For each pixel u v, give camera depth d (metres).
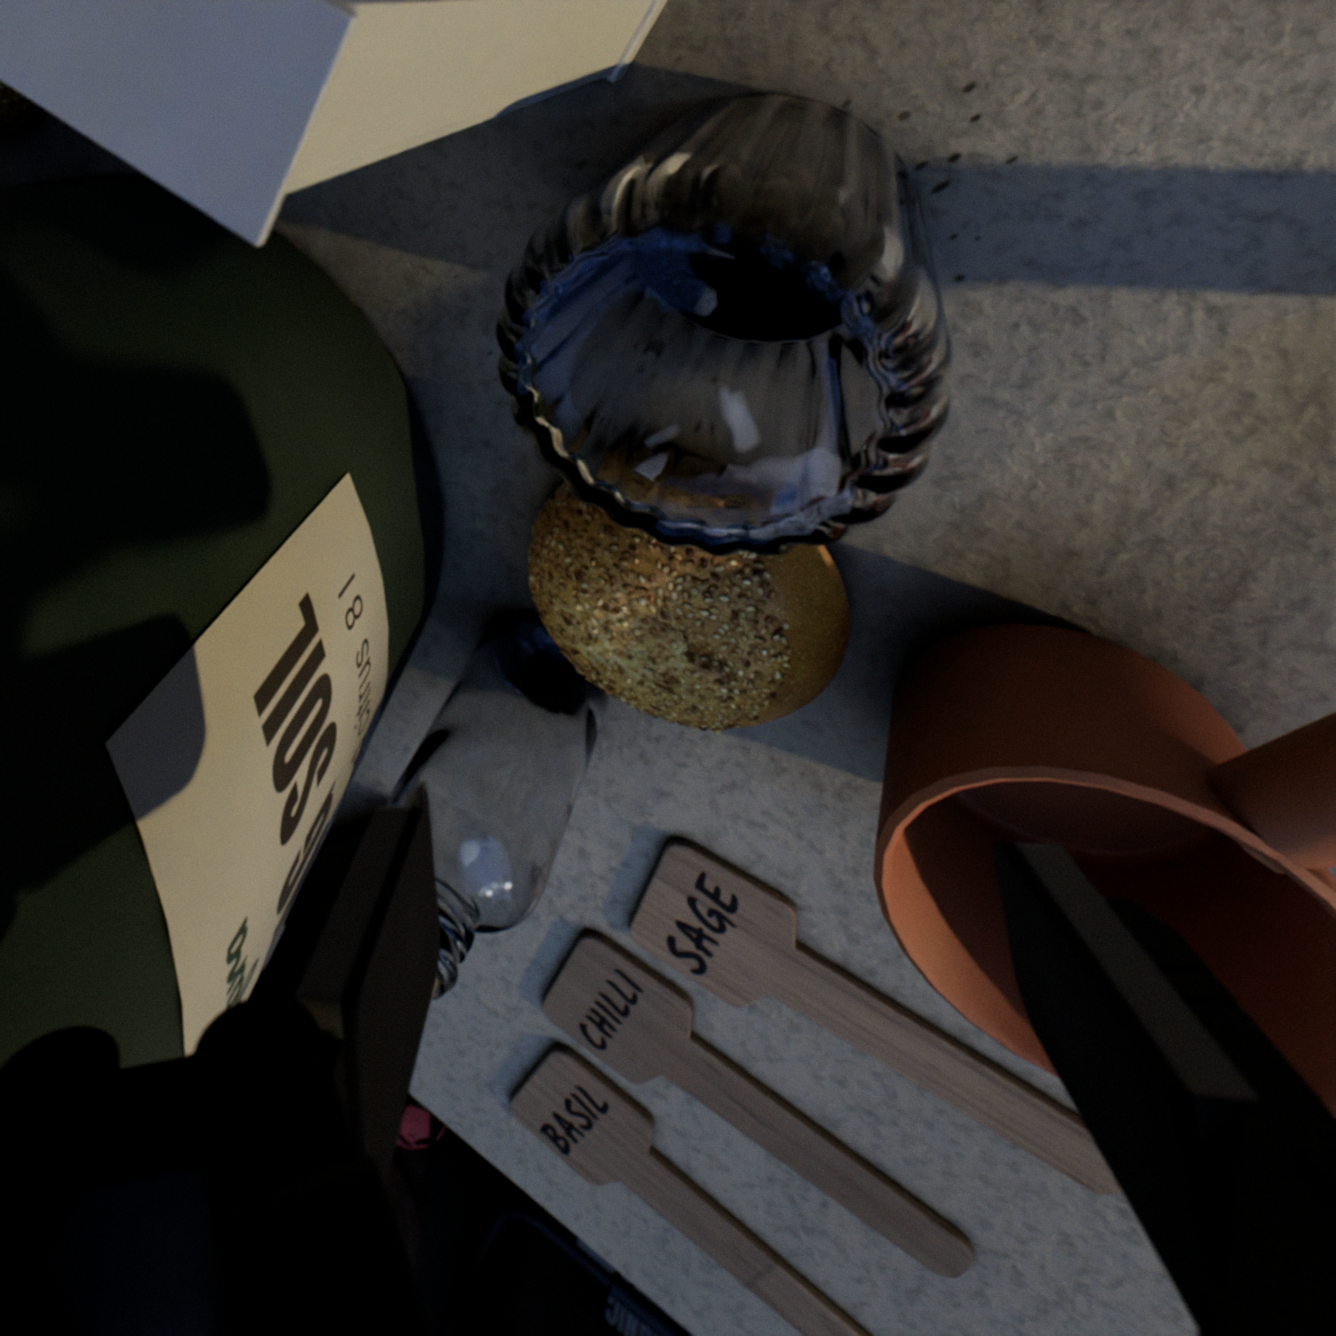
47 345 0.177
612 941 0.273
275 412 0.208
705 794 0.248
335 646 0.196
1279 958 0.164
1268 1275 0.061
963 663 0.192
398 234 0.256
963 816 0.208
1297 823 0.140
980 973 0.178
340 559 0.204
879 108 0.193
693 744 0.246
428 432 0.266
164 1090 0.087
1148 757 0.157
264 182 0.084
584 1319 1.085
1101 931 0.092
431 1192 1.469
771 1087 0.258
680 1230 0.281
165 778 0.144
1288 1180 0.066
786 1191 0.263
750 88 0.204
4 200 0.234
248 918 0.162
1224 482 0.179
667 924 0.259
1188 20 0.167
